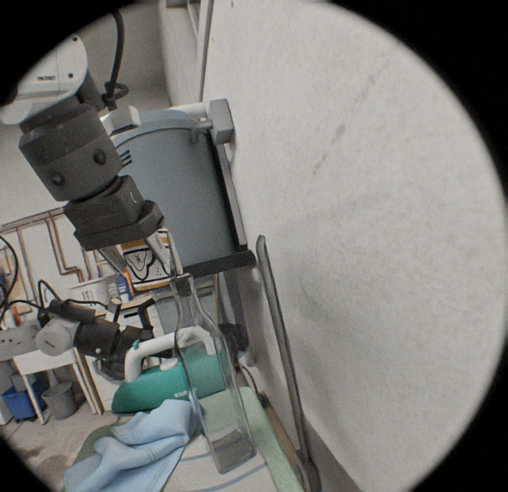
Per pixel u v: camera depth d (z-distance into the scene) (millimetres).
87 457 360
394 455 261
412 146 162
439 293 172
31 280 2406
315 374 466
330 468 495
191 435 375
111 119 311
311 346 453
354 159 226
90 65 1906
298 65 261
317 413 504
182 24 1063
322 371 429
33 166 217
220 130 557
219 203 711
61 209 2419
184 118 639
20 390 2212
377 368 270
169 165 620
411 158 166
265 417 385
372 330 265
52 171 217
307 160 308
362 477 352
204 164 677
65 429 1874
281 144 364
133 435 349
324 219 307
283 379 729
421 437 212
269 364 879
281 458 296
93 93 240
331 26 189
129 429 406
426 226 170
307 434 614
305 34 229
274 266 546
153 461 328
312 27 214
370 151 203
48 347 472
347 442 386
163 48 1768
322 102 244
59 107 198
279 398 855
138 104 2478
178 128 627
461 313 155
